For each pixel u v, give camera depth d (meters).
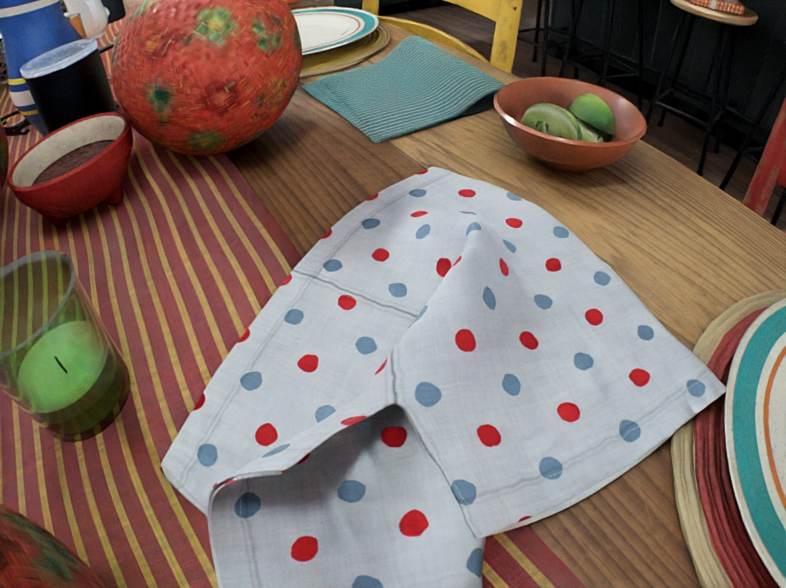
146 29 0.321
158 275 0.337
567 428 0.242
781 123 0.503
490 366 0.255
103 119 0.414
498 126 0.466
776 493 0.181
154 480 0.229
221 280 0.329
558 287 0.311
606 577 0.188
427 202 0.378
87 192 0.357
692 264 0.324
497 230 0.341
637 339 0.277
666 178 0.400
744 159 1.843
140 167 0.450
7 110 0.664
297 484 0.222
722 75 1.781
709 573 0.177
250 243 0.355
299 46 0.401
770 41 1.529
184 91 0.341
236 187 0.408
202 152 0.409
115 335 0.300
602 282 0.312
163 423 0.253
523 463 0.226
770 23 1.497
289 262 0.338
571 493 0.217
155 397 0.265
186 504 0.221
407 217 0.362
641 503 0.211
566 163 0.373
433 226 0.329
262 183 0.414
